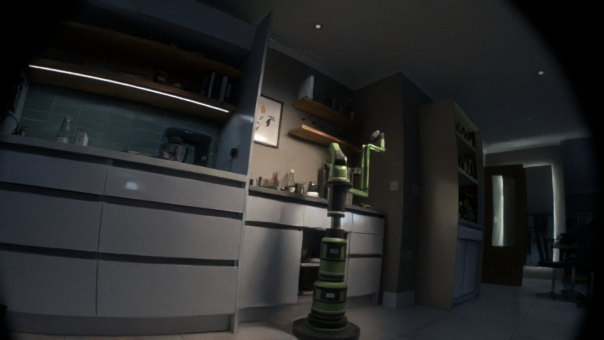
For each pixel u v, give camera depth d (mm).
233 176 1436
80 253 1018
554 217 3160
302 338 1420
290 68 2428
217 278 1382
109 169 1068
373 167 2656
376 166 2626
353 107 2956
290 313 1856
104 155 1043
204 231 1348
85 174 1001
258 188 1634
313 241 2486
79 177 985
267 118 2257
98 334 1049
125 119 1576
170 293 1230
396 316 1990
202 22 1520
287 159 2393
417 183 2514
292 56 2430
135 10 1246
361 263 2230
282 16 1952
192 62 1629
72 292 951
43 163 881
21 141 804
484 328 1594
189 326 1334
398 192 2385
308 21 1995
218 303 1380
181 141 1618
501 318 1803
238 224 1463
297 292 1853
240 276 1463
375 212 2312
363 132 2809
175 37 1576
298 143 2470
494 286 3513
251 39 1749
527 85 2179
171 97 1573
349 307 2218
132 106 1600
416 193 2486
